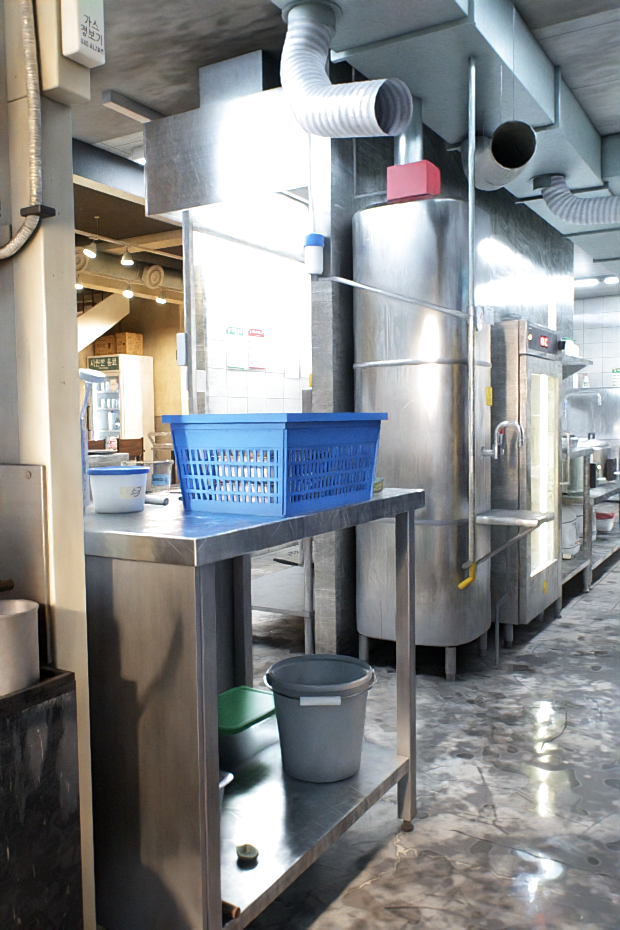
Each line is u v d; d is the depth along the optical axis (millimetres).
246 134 3374
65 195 1215
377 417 1713
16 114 1191
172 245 7597
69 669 1238
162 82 3742
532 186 4617
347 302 3323
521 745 2521
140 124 4268
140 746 1322
